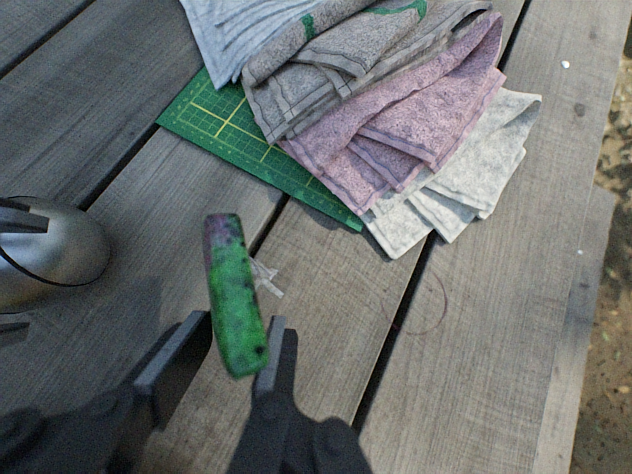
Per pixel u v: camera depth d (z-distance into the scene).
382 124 0.179
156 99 0.218
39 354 0.163
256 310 0.067
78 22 0.229
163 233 0.191
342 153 0.195
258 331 0.064
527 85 0.271
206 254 0.075
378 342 0.188
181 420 0.163
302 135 0.193
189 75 0.228
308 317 0.187
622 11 0.320
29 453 0.055
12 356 0.162
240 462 0.053
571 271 0.221
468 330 0.198
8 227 0.086
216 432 0.163
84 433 0.055
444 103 0.178
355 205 0.192
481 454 0.177
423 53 0.175
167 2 0.246
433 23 0.170
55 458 0.051
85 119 0.207
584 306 0.536
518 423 0.185
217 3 0.225
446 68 0.179
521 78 0.273
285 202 0.238
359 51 0.158
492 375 0.191
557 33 0.297
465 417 0.182
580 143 0.259
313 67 0.186
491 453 0.178
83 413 0.059
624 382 0.948
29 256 0.123
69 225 0.139
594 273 0.559
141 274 0.182
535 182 0.241
